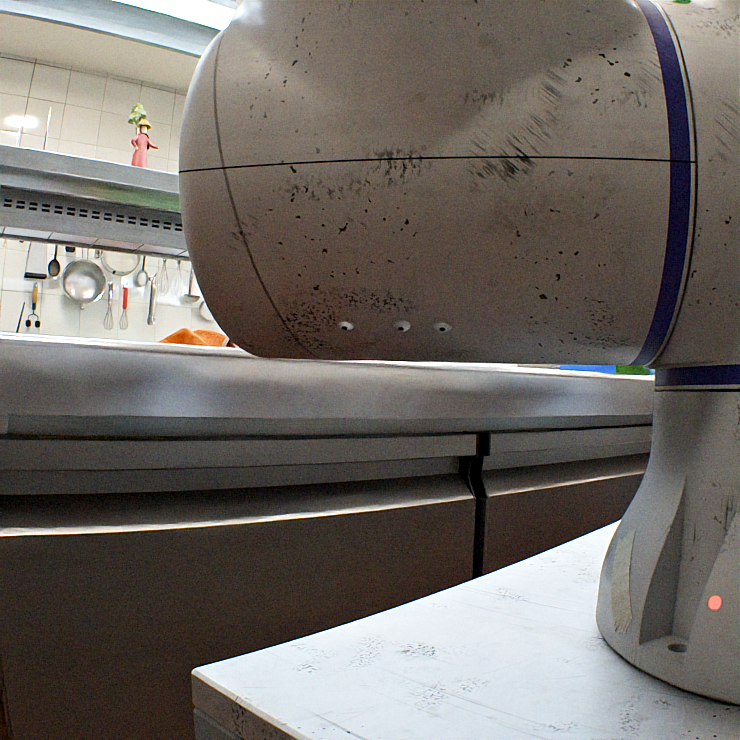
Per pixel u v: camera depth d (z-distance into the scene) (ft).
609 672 0.681
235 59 0.701
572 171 0.618
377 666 0.721
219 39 0.736
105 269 10.239
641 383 3.111
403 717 0.590
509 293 0.695
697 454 0.706
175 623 1.679
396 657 0.750
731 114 0.580
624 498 3.069
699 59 0.597
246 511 1.862
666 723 0.537
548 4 0.614
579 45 0.624
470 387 2.348
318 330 0.789
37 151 3.660
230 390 1.775
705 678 0.579
